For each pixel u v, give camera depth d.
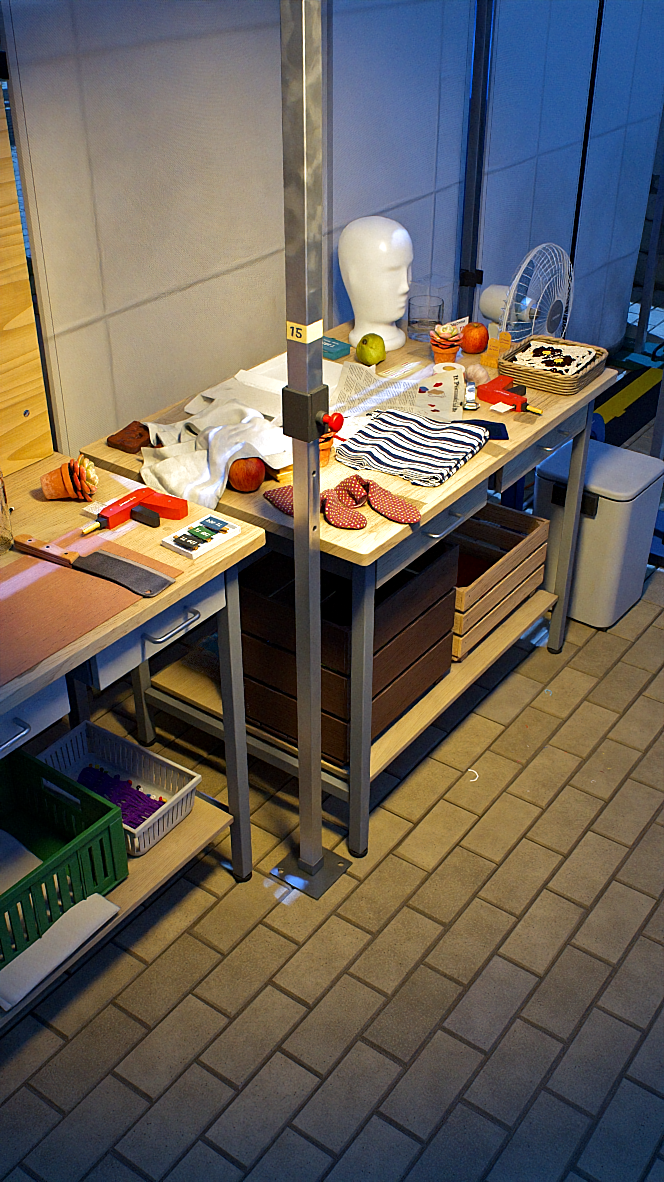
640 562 3.040
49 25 1.957
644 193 4.194
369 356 2.562
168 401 2.510
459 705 2.775
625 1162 1.804
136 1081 1.922
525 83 3.309
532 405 2.417
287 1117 1.867
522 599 2.792
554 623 2.908
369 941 2.176
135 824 2.173
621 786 2.540
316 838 2.264
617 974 2.107
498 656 2.658
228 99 2.365
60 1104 1.888
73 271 2.174
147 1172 1.789
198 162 2.352
